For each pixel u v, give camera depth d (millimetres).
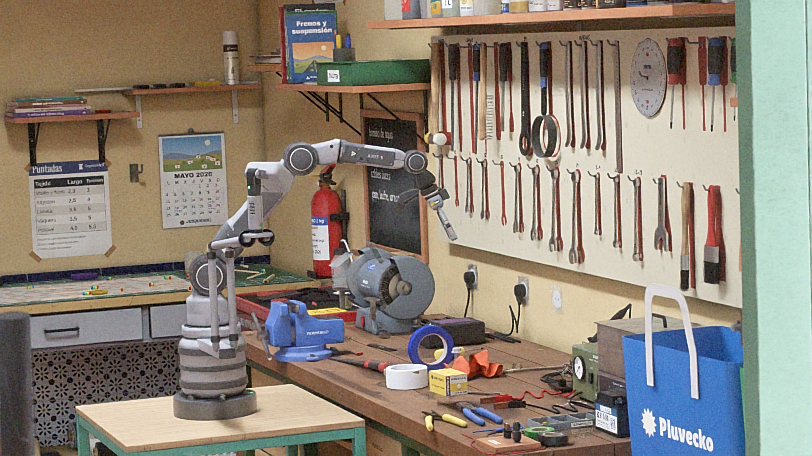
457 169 5917
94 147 7680
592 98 5038
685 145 4603
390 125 6524
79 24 7624
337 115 6764
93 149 7679
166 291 7137
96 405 5143
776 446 2850
